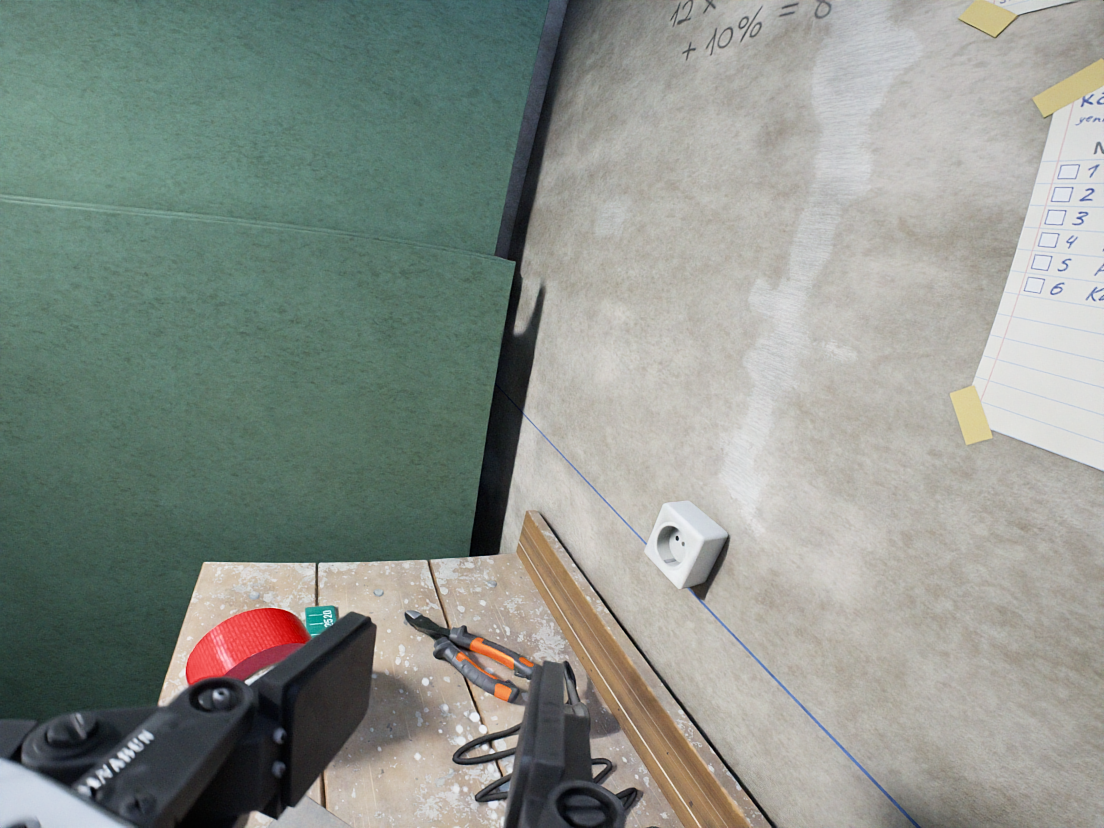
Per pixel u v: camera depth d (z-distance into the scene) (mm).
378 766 325
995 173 175
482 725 397
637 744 394
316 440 629
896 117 224
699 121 406
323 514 667
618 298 542
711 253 399
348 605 509
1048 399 157
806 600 285
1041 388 160
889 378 243
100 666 542
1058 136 144
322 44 537
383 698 398
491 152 723
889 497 238
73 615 503
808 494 296
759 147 338
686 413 427
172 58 450
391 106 623
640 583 468
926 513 214
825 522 280
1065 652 138
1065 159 143
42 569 466
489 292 681
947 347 208
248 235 499
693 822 307
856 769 220
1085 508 140
